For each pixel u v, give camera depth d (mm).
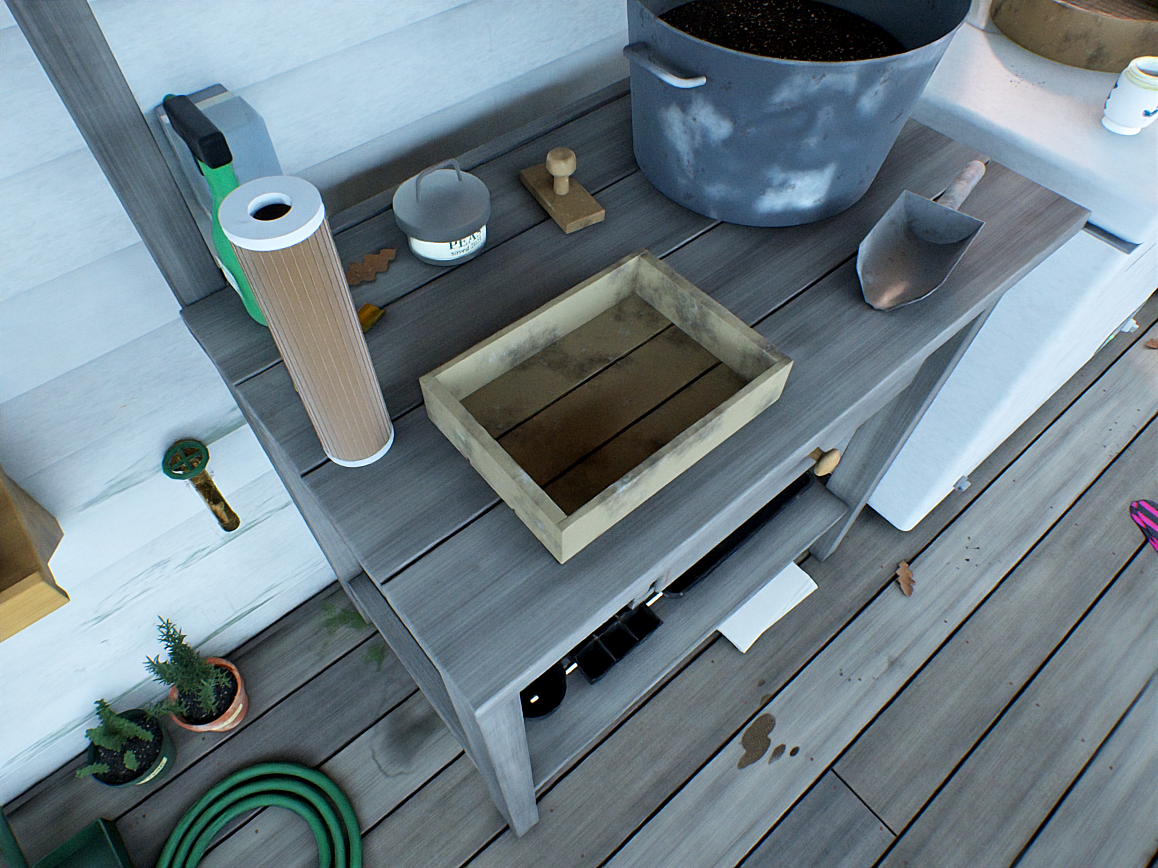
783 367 638
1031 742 1347
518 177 880
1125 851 1247
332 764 1328
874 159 786
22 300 785
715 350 704
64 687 1203
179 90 746
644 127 822
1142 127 960
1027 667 1426
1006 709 1392
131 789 1305
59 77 566
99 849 1248
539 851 1249
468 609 570
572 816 1279
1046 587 1520
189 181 797
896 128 765
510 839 1259
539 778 1111
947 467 1365
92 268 812
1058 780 1311
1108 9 1168
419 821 1275
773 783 1309
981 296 765
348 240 816
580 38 1039
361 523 614
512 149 916
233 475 1147
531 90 1051
